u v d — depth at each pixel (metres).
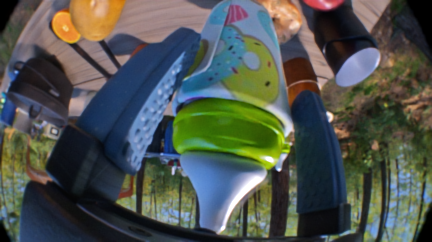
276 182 3.772
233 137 0.052
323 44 0.132
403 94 0.828
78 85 0.299
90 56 0.209
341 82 0.146
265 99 0.053
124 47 0.212
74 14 0.066
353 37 0.081
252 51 0.064
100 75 0.279
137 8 0.140
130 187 4.168
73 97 0.361
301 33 0.174
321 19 0.117
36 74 0.110
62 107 0.197
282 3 0.112
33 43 0.086
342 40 0.098
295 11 0.121
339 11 0.089
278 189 3.650
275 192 3.698
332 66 0.131
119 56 0.232
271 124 0.057
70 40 0.125
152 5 0.141
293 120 0.066
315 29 0.138
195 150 0.064
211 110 0.056
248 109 0.055
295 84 0.226
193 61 0.060
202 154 0.059
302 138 0.055
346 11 0.083
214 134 0.053
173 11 0.157
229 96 0.054
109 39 0.183
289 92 0.238
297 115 0.065
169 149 2.410
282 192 3.565
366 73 0.115
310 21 0.146
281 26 0.152
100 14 0.088
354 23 0.078
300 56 0.226
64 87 0.198
